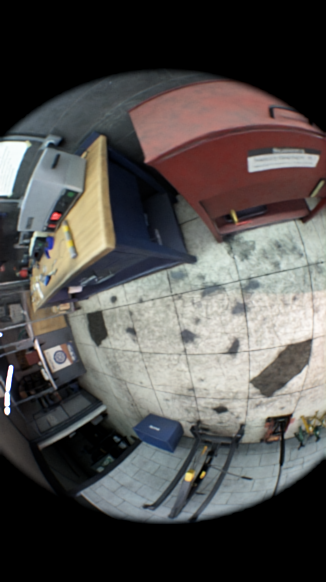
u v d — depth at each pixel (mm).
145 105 154
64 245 477
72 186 312
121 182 520
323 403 461
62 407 2202
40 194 257
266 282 855
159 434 1274
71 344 2605
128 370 1801
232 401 1080
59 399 2577
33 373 3903
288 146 86
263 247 825
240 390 1032
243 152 161
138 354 1625
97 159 325
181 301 1233
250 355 971
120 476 677
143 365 1617
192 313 1196
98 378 2442
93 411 2437
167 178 262
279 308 821
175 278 1230
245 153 163
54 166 221
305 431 460
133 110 181
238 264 946
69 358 2465
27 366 3738
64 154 248
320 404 487
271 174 216
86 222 369
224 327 1067
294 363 758
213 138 135
